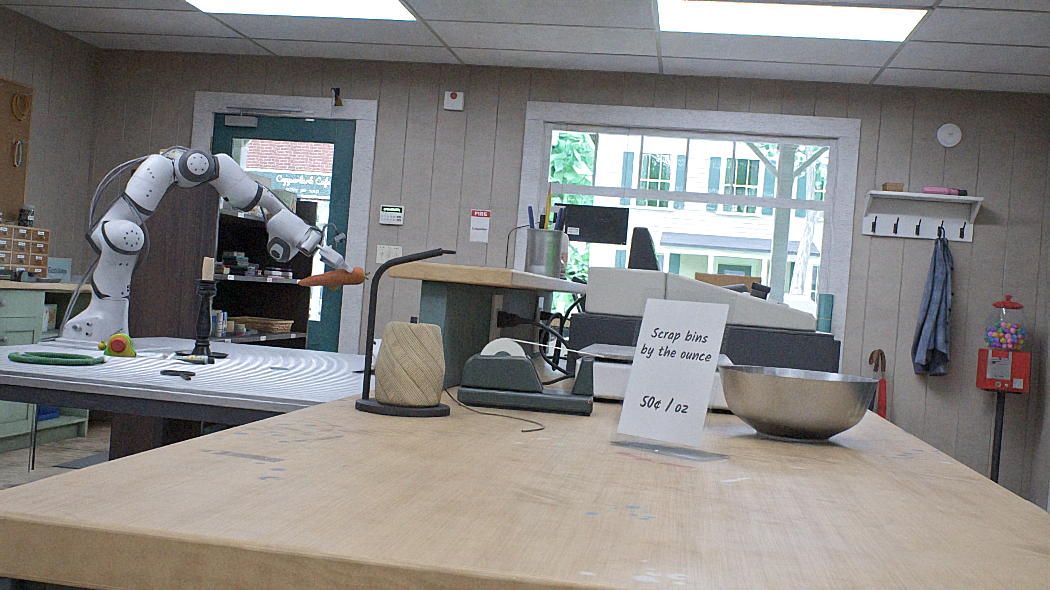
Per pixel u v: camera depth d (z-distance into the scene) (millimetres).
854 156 6383
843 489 853
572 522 650
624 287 1795
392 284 6815
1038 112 6246
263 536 554
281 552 538
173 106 7050
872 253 6378
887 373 6358
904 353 6345
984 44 5254
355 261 6832
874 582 558
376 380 1130
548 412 1238
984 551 657
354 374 3125
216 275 4125
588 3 5116
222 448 815
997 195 6276
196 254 4098
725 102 6517
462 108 6726
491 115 6732
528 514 663
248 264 4802
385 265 1152
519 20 5544
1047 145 6237
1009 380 5990
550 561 550
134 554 550
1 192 6205
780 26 5216
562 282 1896
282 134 6938
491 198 6726
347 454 834
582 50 6108
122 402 2468
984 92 6293
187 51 7010
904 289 6349
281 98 6918
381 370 1120
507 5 5268
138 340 3782
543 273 2153
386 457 835
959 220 6287
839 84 6418
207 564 544
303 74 6919
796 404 1108
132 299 4136
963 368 6294
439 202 6775
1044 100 6242
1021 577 594
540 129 6666
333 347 6870
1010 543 687
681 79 6558
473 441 960
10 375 2504
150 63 7078
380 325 6824
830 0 4746
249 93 6972
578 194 6696
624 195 6620
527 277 1479
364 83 6857
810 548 628
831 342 1715
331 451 843
